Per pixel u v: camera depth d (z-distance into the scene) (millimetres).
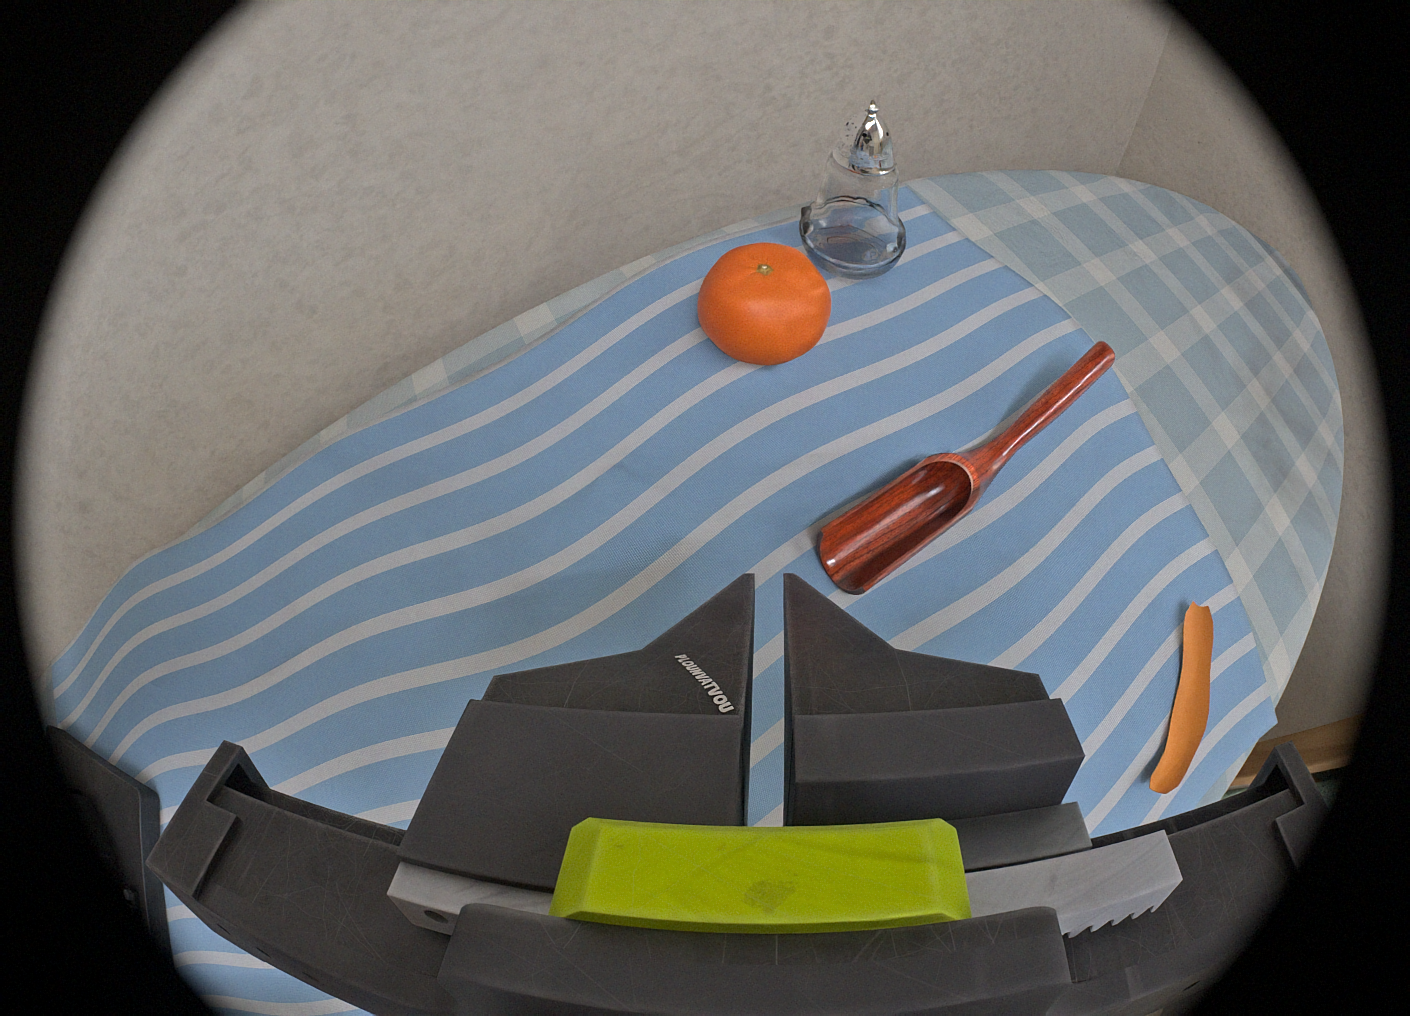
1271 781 63
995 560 215
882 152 207
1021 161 436
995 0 264
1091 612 204
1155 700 187
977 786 66
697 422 243
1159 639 196
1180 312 260
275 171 189
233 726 204
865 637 101
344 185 218
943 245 275
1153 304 262
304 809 77
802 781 67
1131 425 232
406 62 184
